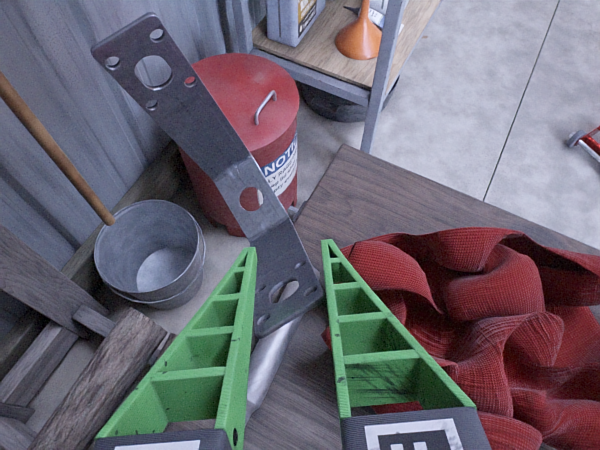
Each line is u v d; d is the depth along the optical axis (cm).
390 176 37.1
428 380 10.0
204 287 122.7
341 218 35.1
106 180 111.3
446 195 36.2
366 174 37.2
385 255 27.3
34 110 83.9
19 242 80.7
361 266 27.0
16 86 78.5
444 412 8.7
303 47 126.0
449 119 152.6
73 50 86.2
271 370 27.9
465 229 27.6
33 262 86.0
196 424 27.9
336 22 131.3
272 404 28.5
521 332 27.4
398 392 10.7
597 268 26.5
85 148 100.1
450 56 167.7
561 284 28.9
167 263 125.0
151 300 108.5
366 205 35.7
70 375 111.1
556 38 173.2
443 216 35.3
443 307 30.4
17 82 78.4
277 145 100.1
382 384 10.6
